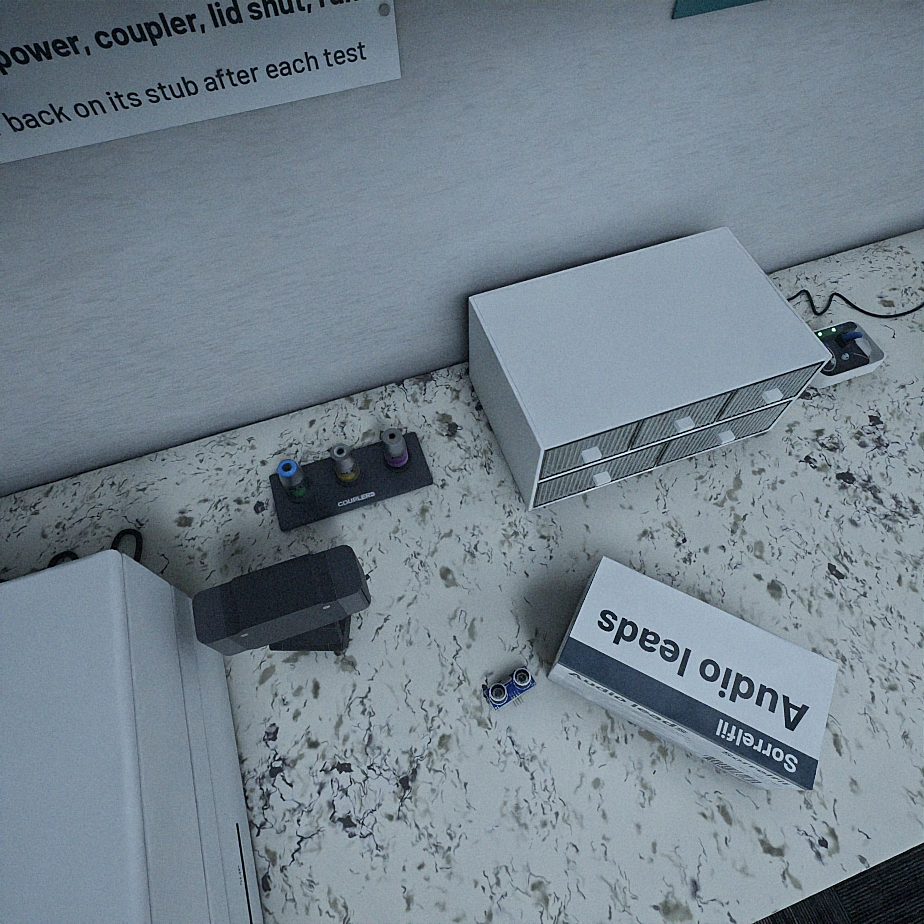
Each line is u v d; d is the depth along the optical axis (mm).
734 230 714
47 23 341
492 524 636
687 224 676
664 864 490
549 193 572
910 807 507
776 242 763
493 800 514
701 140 580
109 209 444
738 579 603
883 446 674
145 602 438
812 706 463
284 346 623
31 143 388
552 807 511
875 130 651
